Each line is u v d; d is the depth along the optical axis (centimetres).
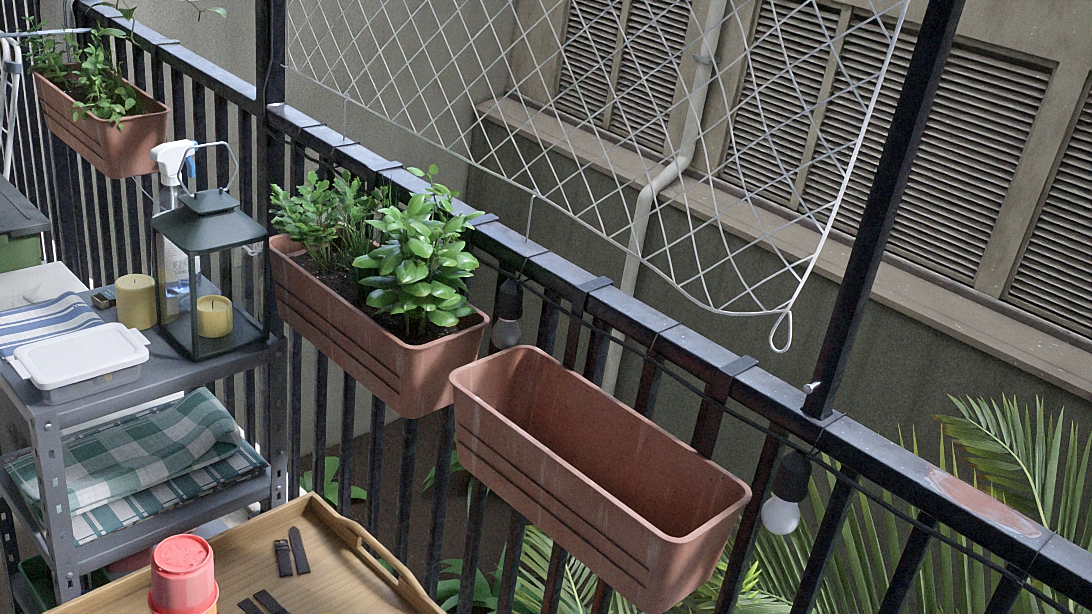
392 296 137.3
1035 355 450.3
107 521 153.1
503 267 141.2
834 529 110.2
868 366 509.9
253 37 544.1
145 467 161.0
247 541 161.7
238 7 530.2
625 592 115.2
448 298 134.8
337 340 149.2
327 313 148.5
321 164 165.0
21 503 156.6
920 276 504.9
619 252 619.6
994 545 94.9
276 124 175.3
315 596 153.1
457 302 140.3
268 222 188.6
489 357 133.8
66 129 213.7
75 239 283.7
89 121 200.3
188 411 176.6
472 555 167.2
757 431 574.7
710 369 115.7
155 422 174.9
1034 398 450.4
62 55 238.8
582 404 132.3
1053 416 446.1
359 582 156.9
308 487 669.7
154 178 538.8
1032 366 444.9
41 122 273.7
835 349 103.9
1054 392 443.1
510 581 160.8
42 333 150.1
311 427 709.3
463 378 131.0
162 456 163.9
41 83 215.8
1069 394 438.4
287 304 158.3
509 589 161.7
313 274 155.4
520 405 140.8
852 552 164.6
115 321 156.7
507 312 136.8
